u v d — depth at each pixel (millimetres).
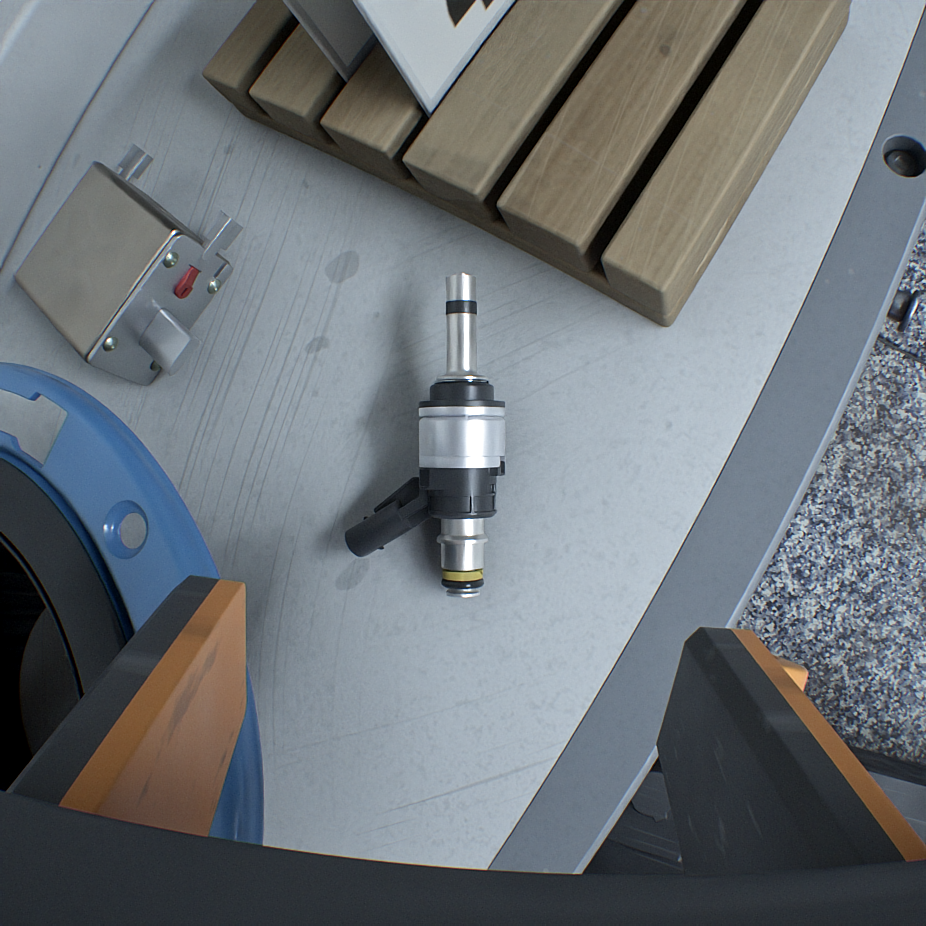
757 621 795
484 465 188
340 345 223
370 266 224
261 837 142
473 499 190
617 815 185
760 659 94
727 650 96
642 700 187
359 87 202
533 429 205
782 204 195
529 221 183
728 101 174
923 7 189
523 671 197
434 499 193
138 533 233
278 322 230
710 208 172
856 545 777
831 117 194
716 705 88
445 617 204
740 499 188
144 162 241
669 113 180
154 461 160
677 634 187
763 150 182
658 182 176
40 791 53
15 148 247
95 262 217
